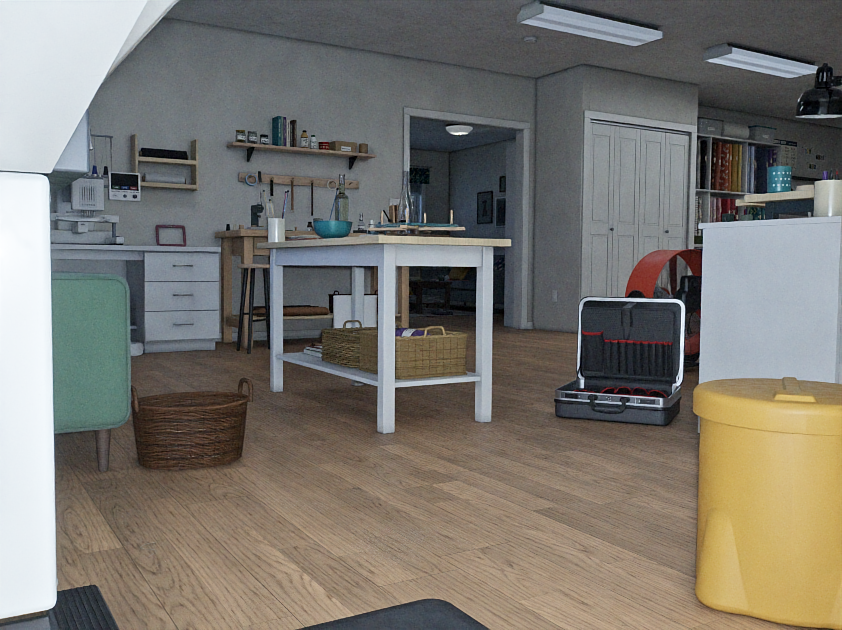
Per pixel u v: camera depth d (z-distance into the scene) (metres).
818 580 1.396
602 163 7.865
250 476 2.404
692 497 2.220
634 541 1.857
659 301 3.605
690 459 2.664
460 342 3.282
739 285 2.578
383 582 1.604
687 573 1.664
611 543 1.843
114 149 6.183
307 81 6.963
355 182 7.229
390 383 3.036
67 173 1.041
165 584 1.585
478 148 12.822
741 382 1.637
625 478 2.416
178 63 6.396
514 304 8.380
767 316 2.493
